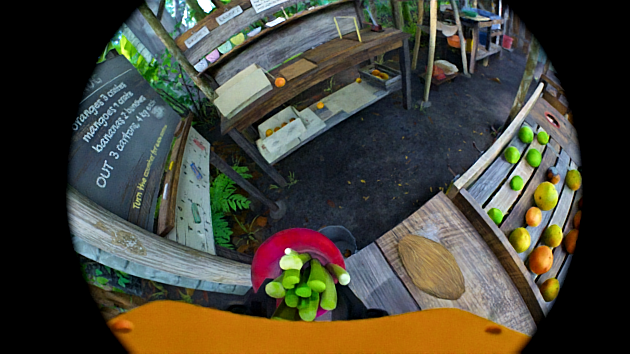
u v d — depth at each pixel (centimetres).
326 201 144.2
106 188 21.1
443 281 28.5
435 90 166.9
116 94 28.2
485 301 23.3
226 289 92.2
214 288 84.1
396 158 142.5
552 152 29.3
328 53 105.5
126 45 166.2
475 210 30.1
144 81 45.4
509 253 22.6
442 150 131.2
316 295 7.8
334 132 180.5
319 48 118.1
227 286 92.9
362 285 35.3
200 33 78.3
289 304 8.1
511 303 19.7
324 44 121.0
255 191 124.3
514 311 18.2
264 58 122.8
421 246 32.1
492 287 24.0
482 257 28.3
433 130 143.5
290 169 174.4
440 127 142.5
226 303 99.7
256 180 183.2
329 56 102.7
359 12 115.6
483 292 24.5
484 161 33.2
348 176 149.1
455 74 155.8
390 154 146.3
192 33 74.8
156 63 143.6
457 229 33.7
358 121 177.9
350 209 134.2
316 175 160.3
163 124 53.4
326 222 135.2
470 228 32.5
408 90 145.6
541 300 13.2
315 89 234.2
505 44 164.6
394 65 217.2
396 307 30.5
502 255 24.9
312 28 118.4
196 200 55.2
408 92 147.5
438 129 142.2
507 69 148.9
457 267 27.9
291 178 168.2
